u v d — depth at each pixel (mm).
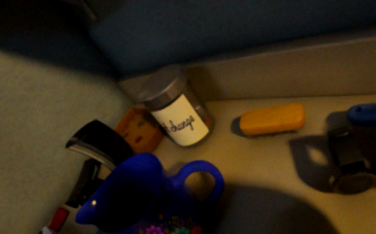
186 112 367
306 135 301
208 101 488
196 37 413
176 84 346
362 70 264
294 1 278
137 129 564
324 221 215
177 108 358
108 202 256
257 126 318
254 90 396
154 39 473
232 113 419
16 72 457
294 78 332
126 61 593
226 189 312
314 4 267
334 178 199
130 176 279
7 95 444
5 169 438
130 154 395
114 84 645
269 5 300
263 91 386
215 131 410
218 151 372
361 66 261
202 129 393
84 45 577
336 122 287
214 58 406
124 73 646
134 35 495
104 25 520
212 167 244
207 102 487
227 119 415
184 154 411
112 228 229
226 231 268
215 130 412
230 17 346
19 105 463
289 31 314
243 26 347
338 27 271
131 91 636
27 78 475
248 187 296
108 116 631
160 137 479
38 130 494
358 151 189
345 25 264
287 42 317
